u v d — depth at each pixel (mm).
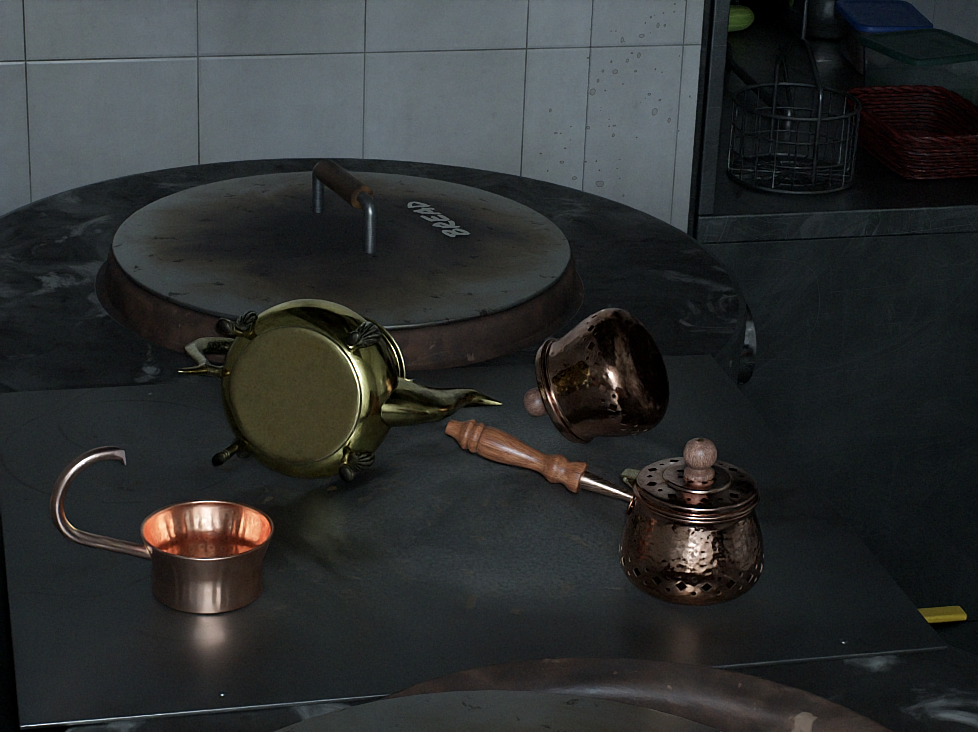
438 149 2893
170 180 2682
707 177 3034
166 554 1720
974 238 3162
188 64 2780
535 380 2174
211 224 2397
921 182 3219
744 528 1764
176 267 2294
